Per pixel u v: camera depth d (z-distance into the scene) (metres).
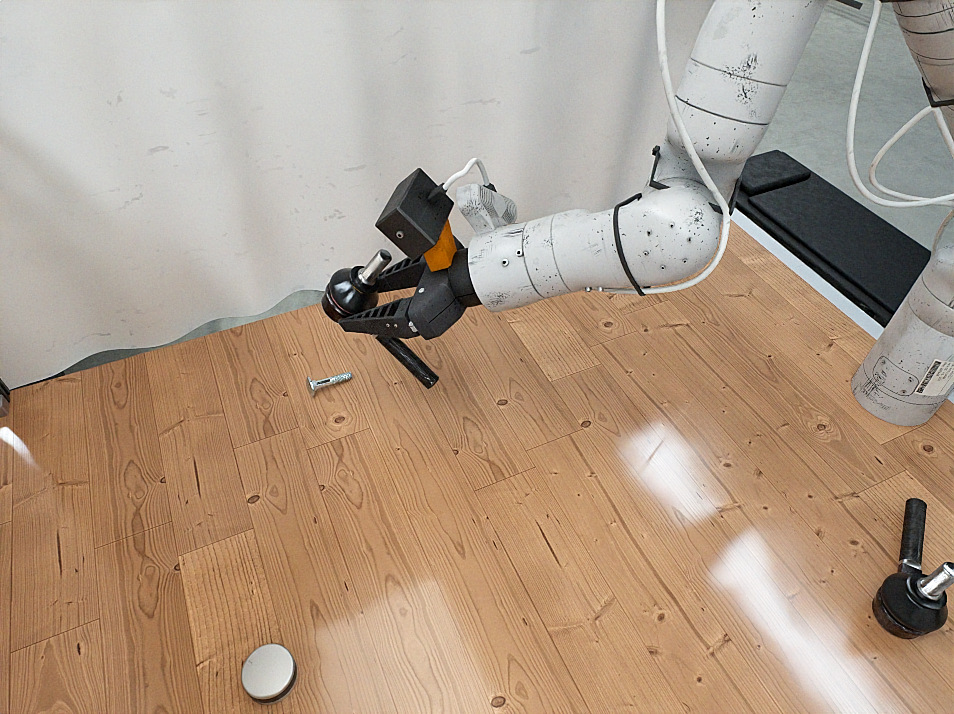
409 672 0.580
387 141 0.799
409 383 0.805
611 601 0.624
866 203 2.661
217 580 0.635
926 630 0.573
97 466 0.720
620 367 0.825
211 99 0.678
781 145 2.963
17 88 0.601
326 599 0.623
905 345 0.709
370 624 0.607
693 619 0.613
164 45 0.628
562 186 0.982
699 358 0.837
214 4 0.629
